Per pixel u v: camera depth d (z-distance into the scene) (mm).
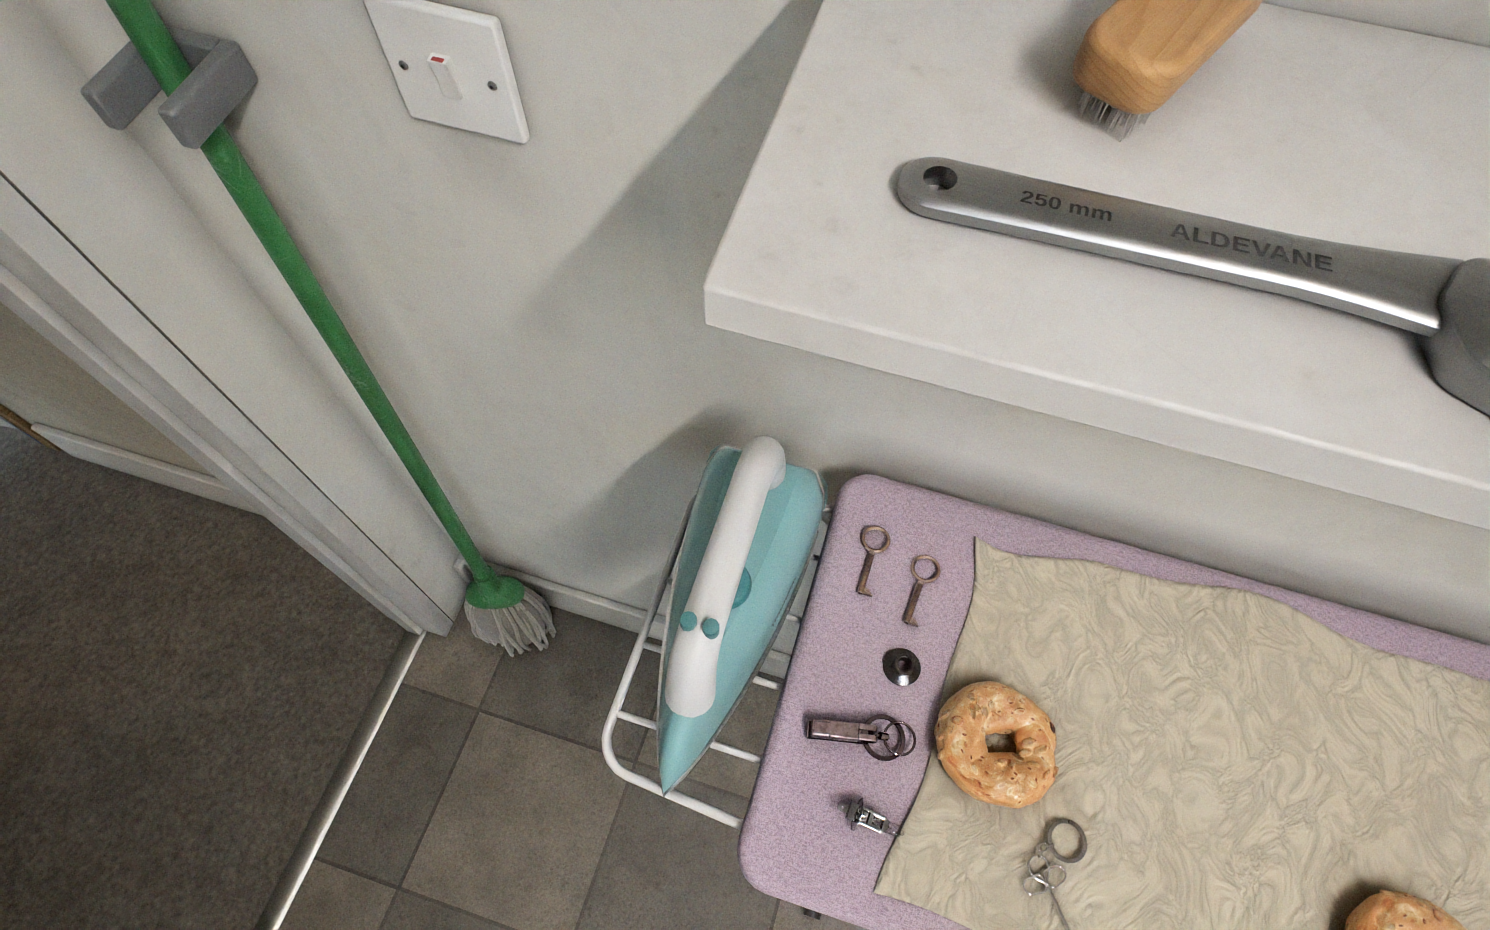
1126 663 673
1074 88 320
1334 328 269
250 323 867
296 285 724
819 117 310
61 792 1428
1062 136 308
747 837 611
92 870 1374
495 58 487
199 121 539
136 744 1467
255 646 1550
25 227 621
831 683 662
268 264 801
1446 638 689
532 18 466
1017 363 261
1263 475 622
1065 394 264
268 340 899
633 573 1307
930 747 641
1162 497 687
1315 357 264
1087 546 721
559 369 808
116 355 763
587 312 706
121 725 1481
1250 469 620
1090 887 597
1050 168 300
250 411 902
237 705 1500
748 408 764
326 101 577
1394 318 261
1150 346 264
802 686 661
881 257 280
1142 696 661
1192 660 675
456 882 1376
